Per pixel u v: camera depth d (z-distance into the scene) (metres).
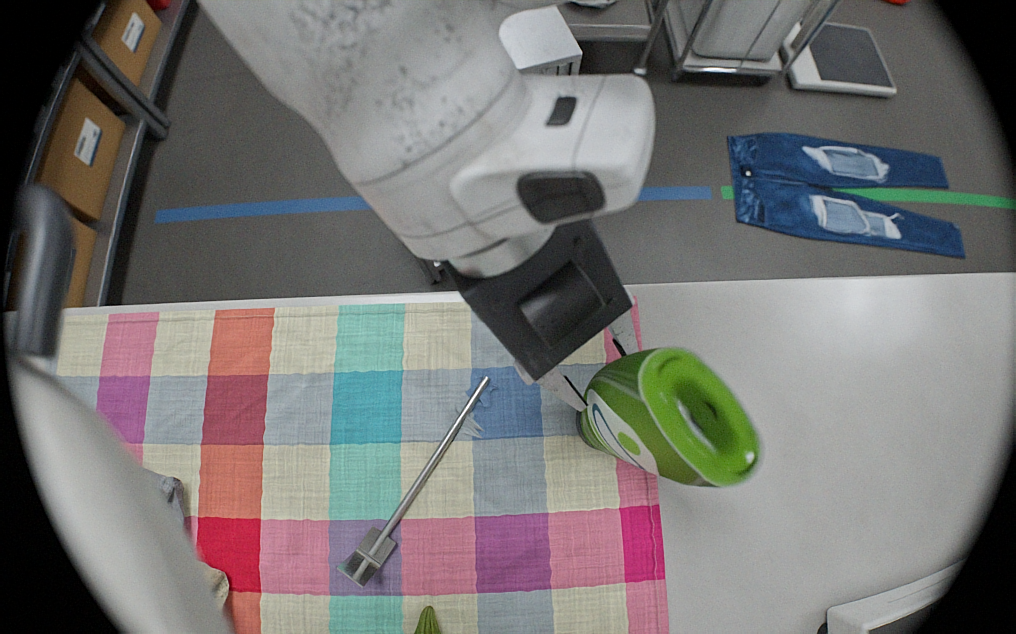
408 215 0.180
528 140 0.165
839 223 1.516
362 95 0.146
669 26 1.592
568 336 0.264
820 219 1.512
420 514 0.419
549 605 0.398
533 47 0.688
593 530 0.418
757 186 1.538
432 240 0.189
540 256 0.225
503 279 0.223
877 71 1.655
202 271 1.414
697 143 1.587
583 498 0.426
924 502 0.429
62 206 0.087
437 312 0.472
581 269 0.231
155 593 0.065
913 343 0.477
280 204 1.483
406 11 0.133
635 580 0.407
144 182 1.500
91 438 0.076
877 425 0.451
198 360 0.451
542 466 0.434
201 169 1.516
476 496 0.425
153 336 0.456
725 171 1.559
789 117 1.636
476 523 0.418
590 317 0.242
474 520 0.419
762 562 0.413
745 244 1.486
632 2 1.456
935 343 0.477
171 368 0.448
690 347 0.470
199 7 1.736
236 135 1.555
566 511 0.423
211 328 0.461
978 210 1.566
